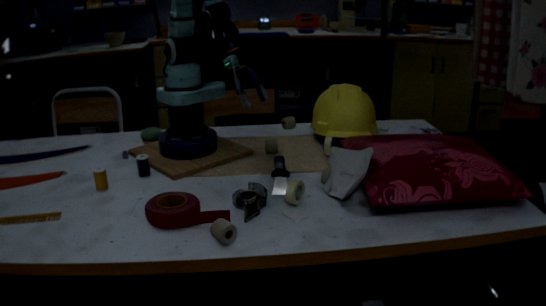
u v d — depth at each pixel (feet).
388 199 2.960
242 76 12.784
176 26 3.652
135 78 10.360
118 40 10.310
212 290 6.336
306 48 12.687
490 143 12.132
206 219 3.006
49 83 12.079
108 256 2.647
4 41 21.779
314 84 13.130
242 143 4.518
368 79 13.117
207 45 4.098
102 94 12.446
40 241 2.770
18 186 3.571
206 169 3.895
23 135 11.264
